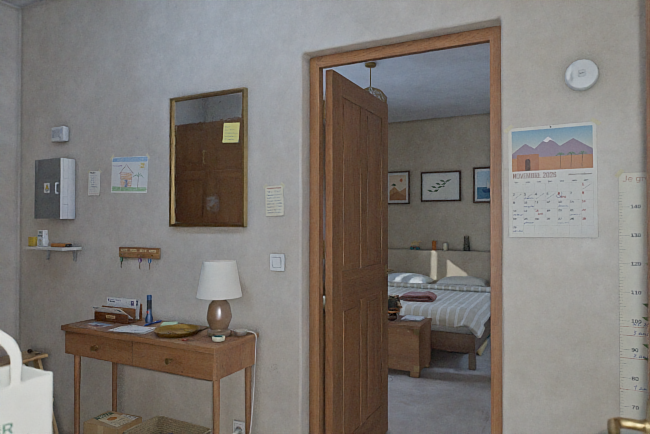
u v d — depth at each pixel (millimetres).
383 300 3045
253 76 2431
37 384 765
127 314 2646
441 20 2008
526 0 1861
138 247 2763
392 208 7078
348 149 2582
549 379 1812
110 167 2891
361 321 2725
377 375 2951
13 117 3257
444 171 6710
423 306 4668
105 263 2902
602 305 1737
